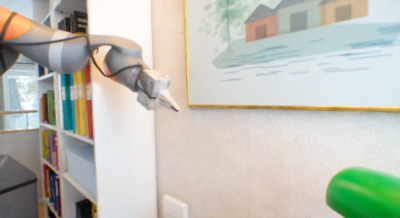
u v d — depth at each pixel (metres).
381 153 0.481
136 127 1.026
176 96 0.969
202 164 0.876
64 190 1.326
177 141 0.980
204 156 0.866
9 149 2.449
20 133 2.513
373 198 0.334
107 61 0.747
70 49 0.693
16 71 5.073
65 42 0.692
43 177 1.758
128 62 0.729
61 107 1.263
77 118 1.076
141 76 0.693
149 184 1.082
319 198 0.575
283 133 0.634
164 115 1.039
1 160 1.526
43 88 1.744
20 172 1.621
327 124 0.553
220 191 0.816
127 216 1.004
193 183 0.920
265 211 0.689
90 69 0.893
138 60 0.748
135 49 0.743
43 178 1.758
